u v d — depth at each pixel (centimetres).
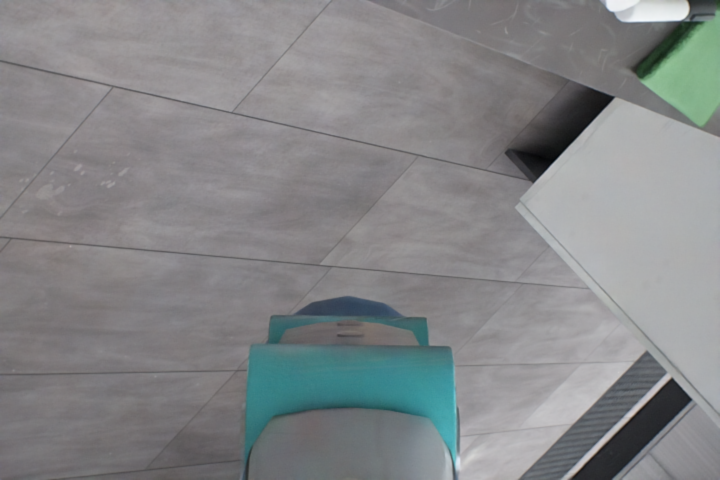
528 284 544.4
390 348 15.4
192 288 386.5
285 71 343.1
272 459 14.2
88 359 377.8
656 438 780.3
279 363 15.1
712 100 158.1
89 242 340.7
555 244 443.4
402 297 478.5
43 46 283.3
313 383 14.9
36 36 280.0
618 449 791.5
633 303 435.8
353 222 419.0
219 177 357.0
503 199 475.2
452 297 505.8
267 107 349.0
